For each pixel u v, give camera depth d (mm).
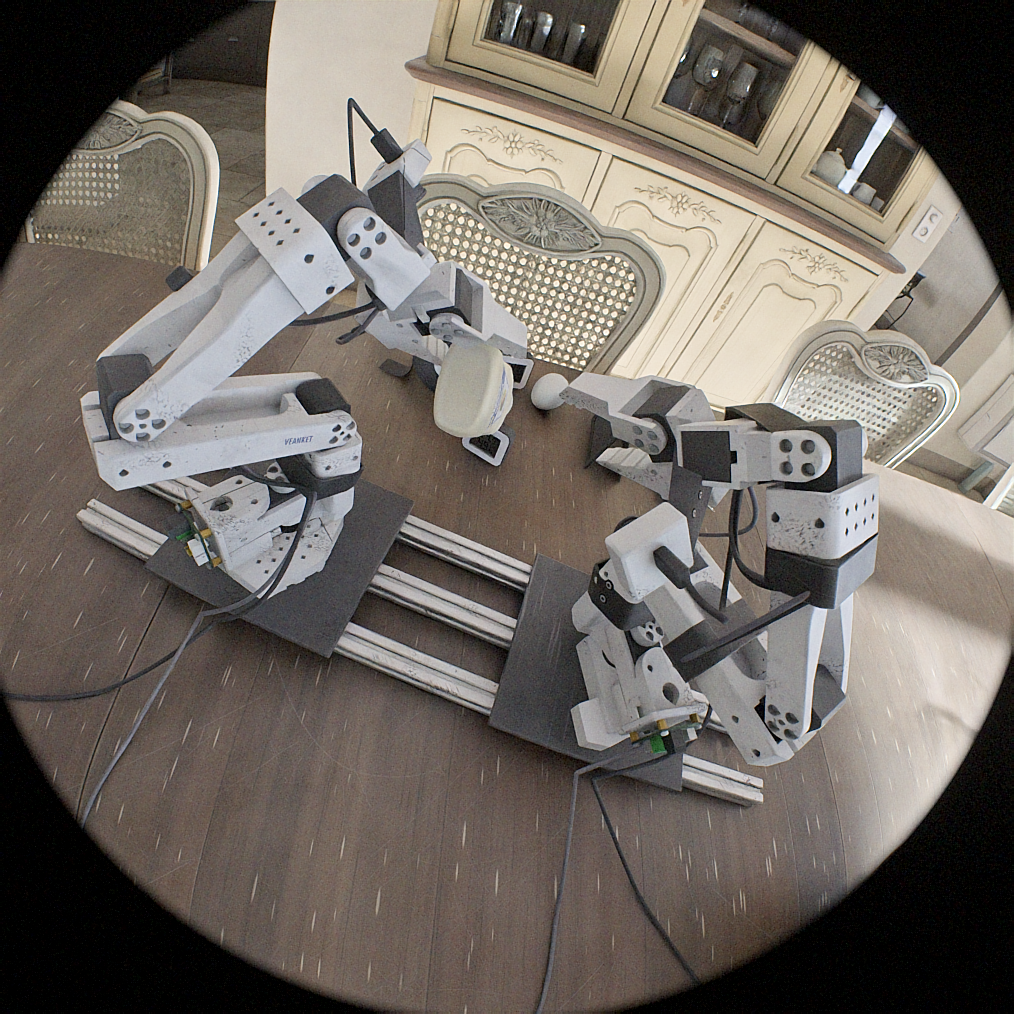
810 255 1327
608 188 1248
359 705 338
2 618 288
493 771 334
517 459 548
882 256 1272
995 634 607
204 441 231
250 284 198
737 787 350
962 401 2200
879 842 359
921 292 3811
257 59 3699
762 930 295
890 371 787
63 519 352
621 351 779
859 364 787
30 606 303
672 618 275
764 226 1282
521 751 348
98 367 199
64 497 364
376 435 511
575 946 271
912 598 596
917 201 1208
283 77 1408
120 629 318
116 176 1781
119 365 202
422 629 389
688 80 1348
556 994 247
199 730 296
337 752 314
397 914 261
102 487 381
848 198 1239
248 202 2319
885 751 427
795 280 1401
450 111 1125
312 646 330
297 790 292
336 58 1369
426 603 382
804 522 195
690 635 263
